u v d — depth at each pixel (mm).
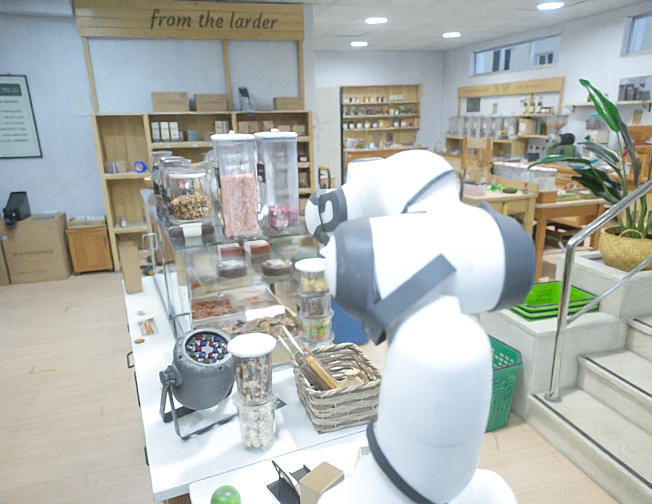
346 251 492
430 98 11009
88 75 5313
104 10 5179
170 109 5359
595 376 2651
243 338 1269
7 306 4699
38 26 5120
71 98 5363
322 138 7214
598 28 6947
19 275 5306
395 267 486
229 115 5806
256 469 1224
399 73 10663
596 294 2897
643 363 2649
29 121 5305
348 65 10322
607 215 2415
